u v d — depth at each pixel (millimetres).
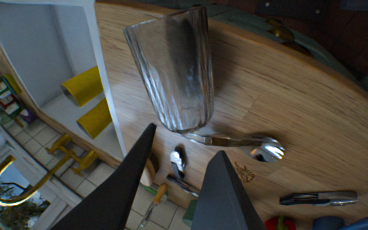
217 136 189
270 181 221
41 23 462
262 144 178
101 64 226
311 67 103
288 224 260
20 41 424
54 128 693
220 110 175
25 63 479
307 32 627
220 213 50
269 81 127
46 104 641
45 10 448
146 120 260
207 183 65
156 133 274
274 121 151
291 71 112
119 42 170
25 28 418
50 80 611
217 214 52
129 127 306
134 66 187
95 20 173
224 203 51
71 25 491
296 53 117
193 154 267
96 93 358
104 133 590
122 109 271
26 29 423
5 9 331
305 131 140
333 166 148
